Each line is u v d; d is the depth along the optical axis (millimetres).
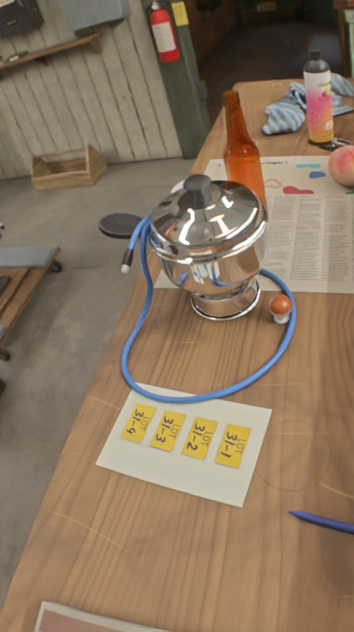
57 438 1520
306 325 561
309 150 871
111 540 416
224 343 568
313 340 542
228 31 5243
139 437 494
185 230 484
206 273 497
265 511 409
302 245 667
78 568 398
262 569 369
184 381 540
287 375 515
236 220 480
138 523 425
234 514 414
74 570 397
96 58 2342
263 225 501
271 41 4674
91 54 2325
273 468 440
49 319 1974
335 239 661
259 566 372
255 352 548
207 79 3939
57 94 2584
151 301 650
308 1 5168
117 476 468
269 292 614
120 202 2561
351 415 461
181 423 496
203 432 483
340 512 391
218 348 565
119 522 429
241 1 5393
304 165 830
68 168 3007
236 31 5414
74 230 2459
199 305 597
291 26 5172
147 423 505
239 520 408
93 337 1835
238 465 447
